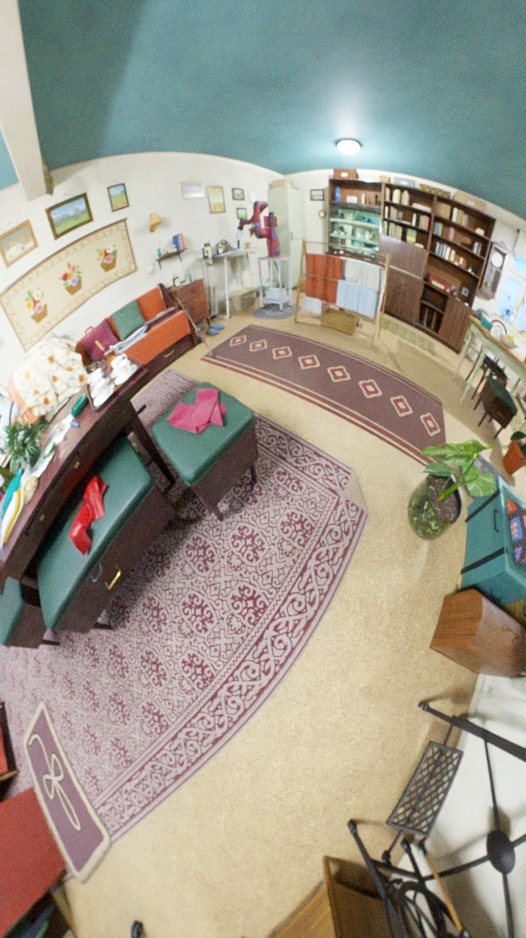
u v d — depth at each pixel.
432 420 1.176
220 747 0.331
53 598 0.313
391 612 0.606
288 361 1.662
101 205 0.643
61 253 0.606
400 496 0.902
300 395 1.389
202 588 0.755
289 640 0.617
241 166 1.382
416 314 2.159
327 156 1.085
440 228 1.047
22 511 0.319
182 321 1.735
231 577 0.780
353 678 0.482
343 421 1.228
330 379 1.480
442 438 1.073
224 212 1.782
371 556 0.766
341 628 0.619
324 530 0.862
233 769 0.266
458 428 1.115
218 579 0.777
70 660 0.407
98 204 0.612
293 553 0.820
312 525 0.882
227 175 1.381
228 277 2.561
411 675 0.408
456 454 0.524
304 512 0.921
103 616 0.621
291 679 0.523
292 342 1.877
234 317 2.518
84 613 0.421
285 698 0.476
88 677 0.393
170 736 0.330
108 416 0.562
